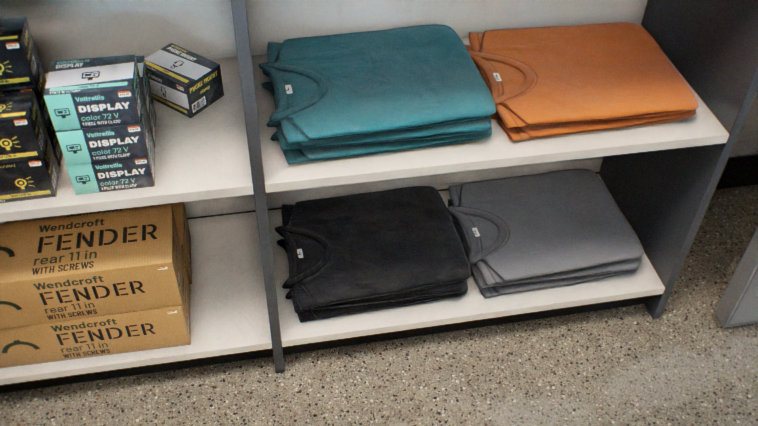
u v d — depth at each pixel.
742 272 1.493
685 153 1.405
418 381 1.481
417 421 1.420
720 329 1.585
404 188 1.635
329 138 1.162
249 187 1.154
